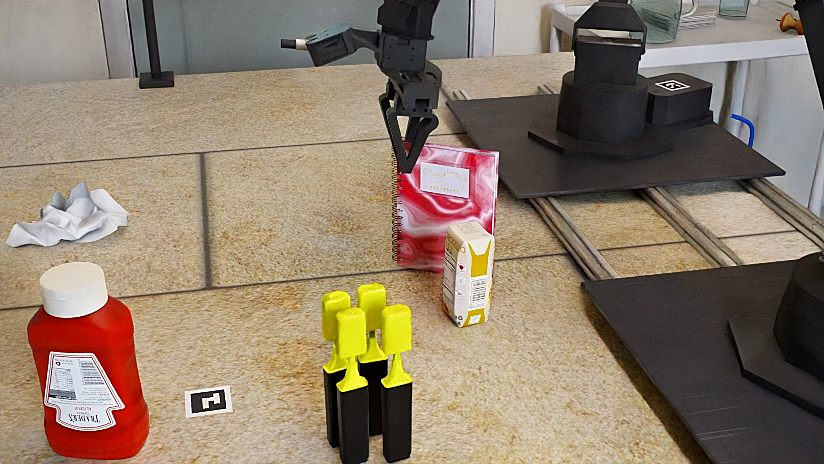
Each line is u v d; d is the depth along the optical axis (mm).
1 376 929
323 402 892
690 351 920
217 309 1040
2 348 972
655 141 1388
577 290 1077
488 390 909
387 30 1019
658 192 1274
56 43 2171
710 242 1137
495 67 1831
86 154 1437
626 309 989
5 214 1251
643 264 1131
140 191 1317
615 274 1067
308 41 997
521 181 1282
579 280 1097
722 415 832
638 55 1363
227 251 1160
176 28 2232
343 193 1311
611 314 980
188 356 959
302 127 1540
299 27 2300
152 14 1684
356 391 779
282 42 993
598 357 958
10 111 1607
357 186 1332
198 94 1687
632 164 1335
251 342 982
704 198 1298
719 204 1281
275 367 942
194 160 1416
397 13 991
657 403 891
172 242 1181
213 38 2265
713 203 1283
